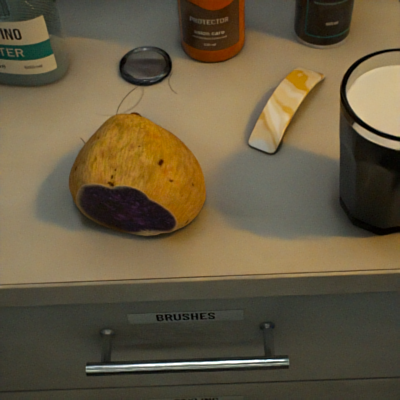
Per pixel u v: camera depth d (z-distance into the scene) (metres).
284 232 0.532
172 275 0.513
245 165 0.572
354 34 0.662
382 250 0.519
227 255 0.522
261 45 0.658
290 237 0.529
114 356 0.621
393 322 0.582
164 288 0.519
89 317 0.565
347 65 0.637
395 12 0.678
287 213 0.542
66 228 0.542
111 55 0.658
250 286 0.519
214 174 0.568
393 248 0.519
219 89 0.625
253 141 0.580
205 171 0.570
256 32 0.669
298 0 0.631
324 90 0.619
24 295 0.523
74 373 0.646
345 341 0.607
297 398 0.702
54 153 0.588
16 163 0.584
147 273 0.515
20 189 0.567
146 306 0.553
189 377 0.658
